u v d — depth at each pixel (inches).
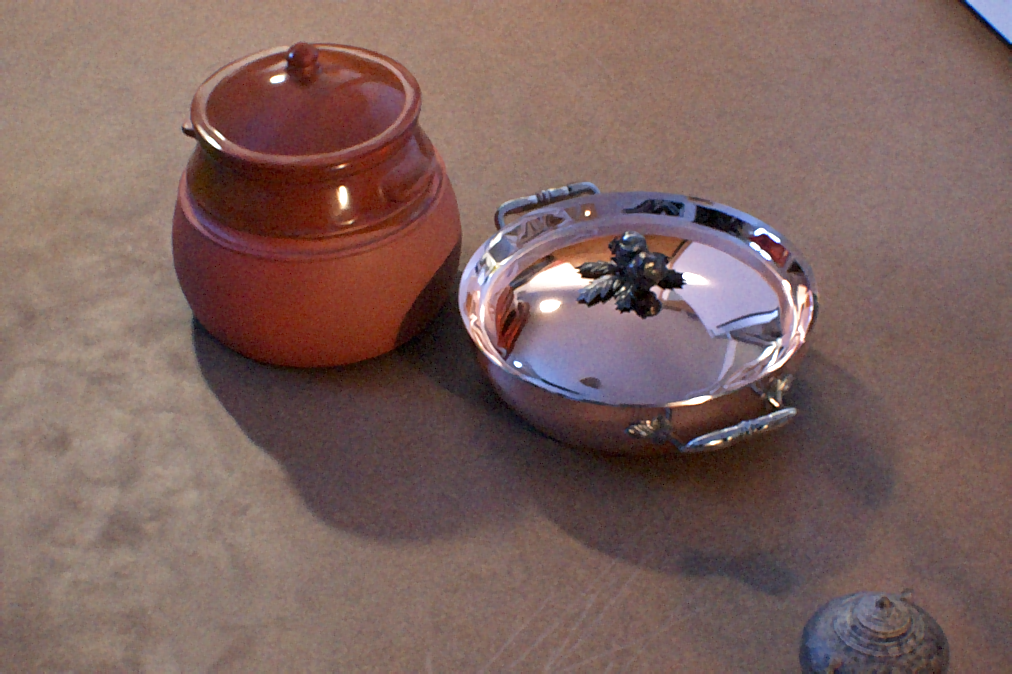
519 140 96.08
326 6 104.77
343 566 77.10
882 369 84.24
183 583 76.62
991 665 72.83
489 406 83.19
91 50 102.48
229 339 84.80
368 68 83.78
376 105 82.39
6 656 74.14
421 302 84.49
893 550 77.00
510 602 75.64
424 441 81.83
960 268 88.76
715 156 94.88
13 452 81.83
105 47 102.64
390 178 82.43
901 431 81.59
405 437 82.01
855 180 93.38
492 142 96.02
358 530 78.41
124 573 77.03
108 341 86.55
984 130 95.98
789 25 102.63
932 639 69.46
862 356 84.83
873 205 92.04
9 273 89.96
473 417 82.75
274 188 81.58
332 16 104.08
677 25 102.79
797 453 80.85
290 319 82.89
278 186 81.55
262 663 73.76
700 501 79.11
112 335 86.82
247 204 81.98
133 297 88.58
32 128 97.79
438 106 98.19
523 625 74.82
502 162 94.89
